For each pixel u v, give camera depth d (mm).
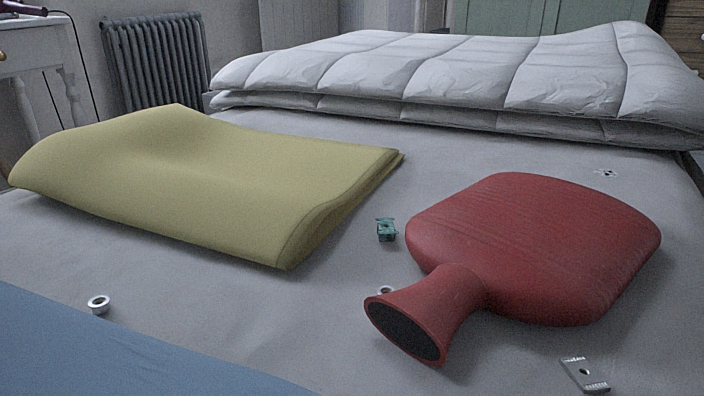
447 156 728
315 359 346
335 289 423
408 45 1171
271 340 364
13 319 220
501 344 358
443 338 320
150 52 2176
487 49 1095
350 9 3948
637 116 704
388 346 357
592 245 413
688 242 483
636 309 391
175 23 2281
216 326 380
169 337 369
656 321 377
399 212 558
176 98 2366
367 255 473
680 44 2344
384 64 921
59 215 555
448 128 860
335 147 721
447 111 842
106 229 527
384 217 514
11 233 517
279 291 421
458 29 2700
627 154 723
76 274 448
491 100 782
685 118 686
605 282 376
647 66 792
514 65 869
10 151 1812
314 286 427
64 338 212
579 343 358
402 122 897
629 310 391
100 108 2125
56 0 1861
